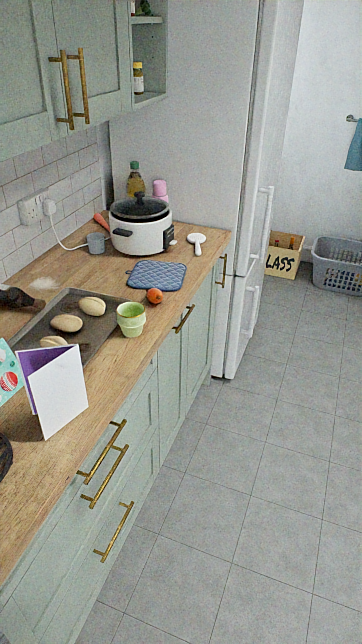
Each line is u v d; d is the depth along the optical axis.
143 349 1.162
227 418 2.145
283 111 1.874
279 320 2.829
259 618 1.429
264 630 1.401
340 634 1.391
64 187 1.645
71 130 1.083
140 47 1.498
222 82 1.510
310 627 1.408
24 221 1.449
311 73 2.764
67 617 1.161
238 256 1.879
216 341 2.197
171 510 1.745
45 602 1.006
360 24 2.527
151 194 1.864
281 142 2.021
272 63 1.435
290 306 2.964
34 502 0.797
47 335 1.204
